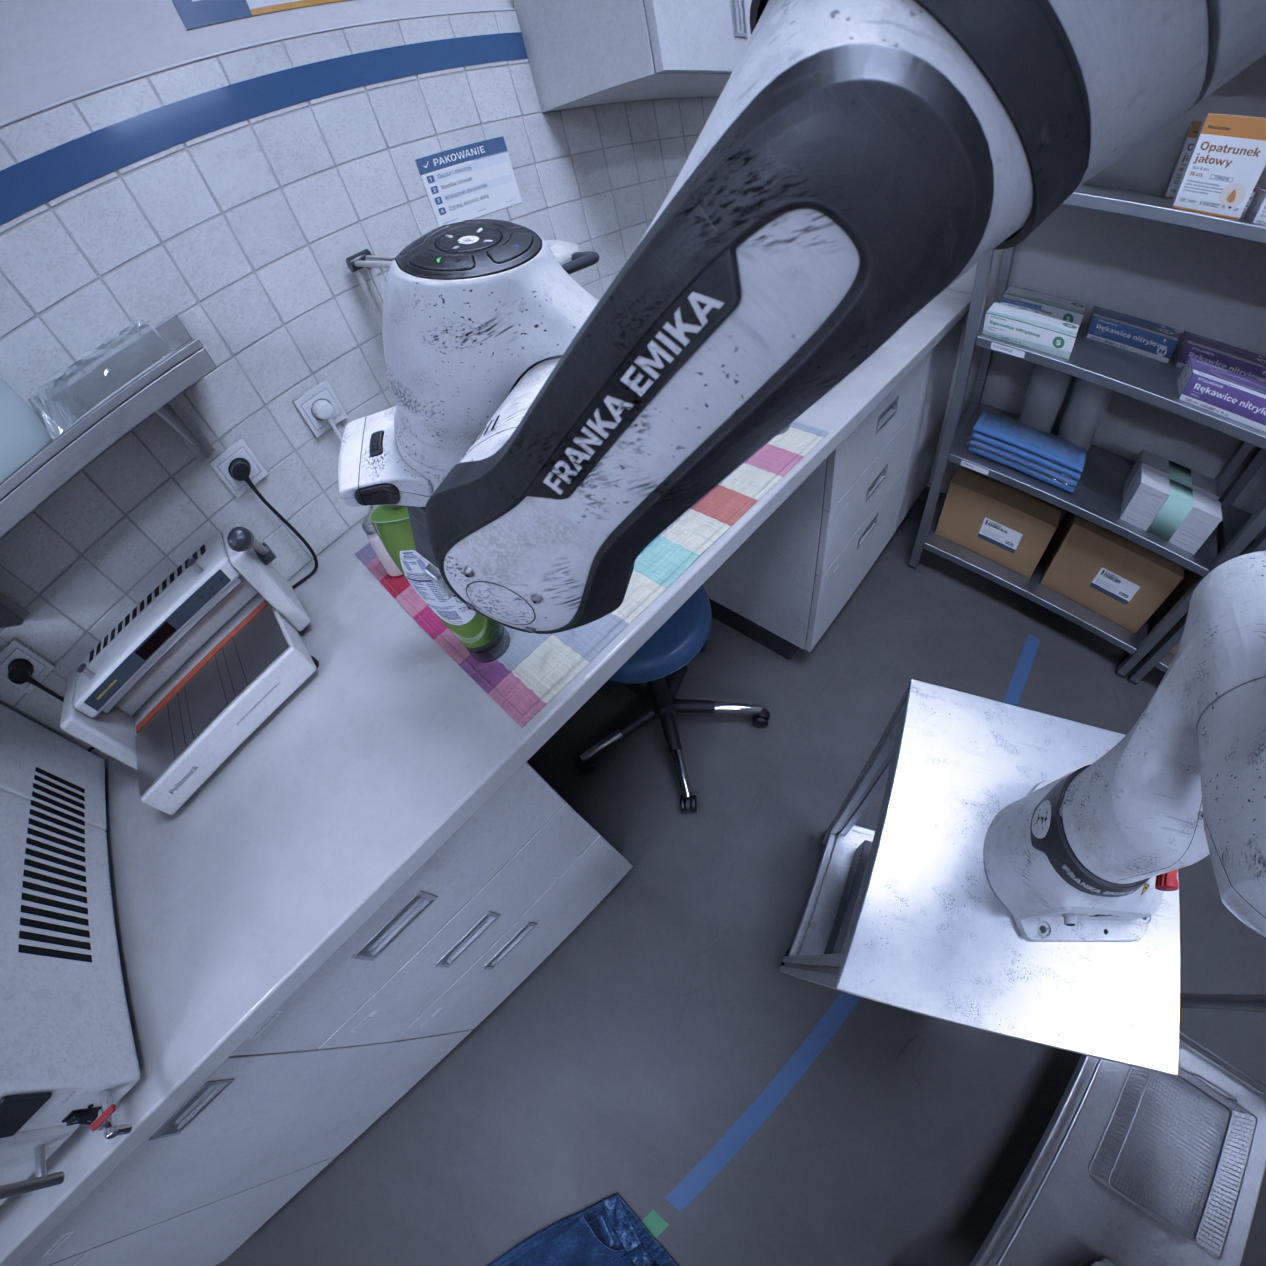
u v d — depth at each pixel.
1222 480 0.931
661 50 0.496
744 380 0.113
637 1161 0.792
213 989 0.387
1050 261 0.965
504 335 0.201
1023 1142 0.642
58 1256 0.262
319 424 0.739
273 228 0.523
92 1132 0.279
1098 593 1.219
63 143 0.287
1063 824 0.325
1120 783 0.262
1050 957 0.357
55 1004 0.286
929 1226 0.590
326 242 0.592
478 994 0.867
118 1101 0.303
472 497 0.172
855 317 0.092
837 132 0.063
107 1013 0.330
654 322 0.103
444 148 0.625
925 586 1.635
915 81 0.055
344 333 0.699
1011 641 1.428
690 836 1.286
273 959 0.407
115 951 0.398
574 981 1.091
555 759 1.504
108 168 0.333
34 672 0.501
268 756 0.584
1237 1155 0.391
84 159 0.310
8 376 0.358
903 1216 0.616
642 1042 0.973
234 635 0.650
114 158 0.332
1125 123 0.059
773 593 1.380
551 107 0.671
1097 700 1.226
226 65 0.355
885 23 0.053
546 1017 1.040
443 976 0.716
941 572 1.659
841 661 1.525
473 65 0.560
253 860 0.487
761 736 1.427
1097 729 0.483
